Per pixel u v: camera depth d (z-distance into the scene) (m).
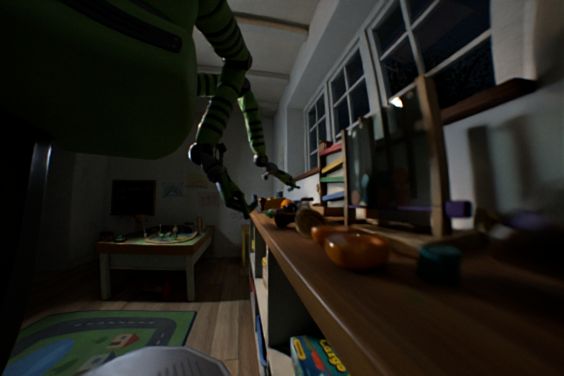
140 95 0.206
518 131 0.228
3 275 0.245
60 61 0.139
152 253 1.247
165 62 0.167
